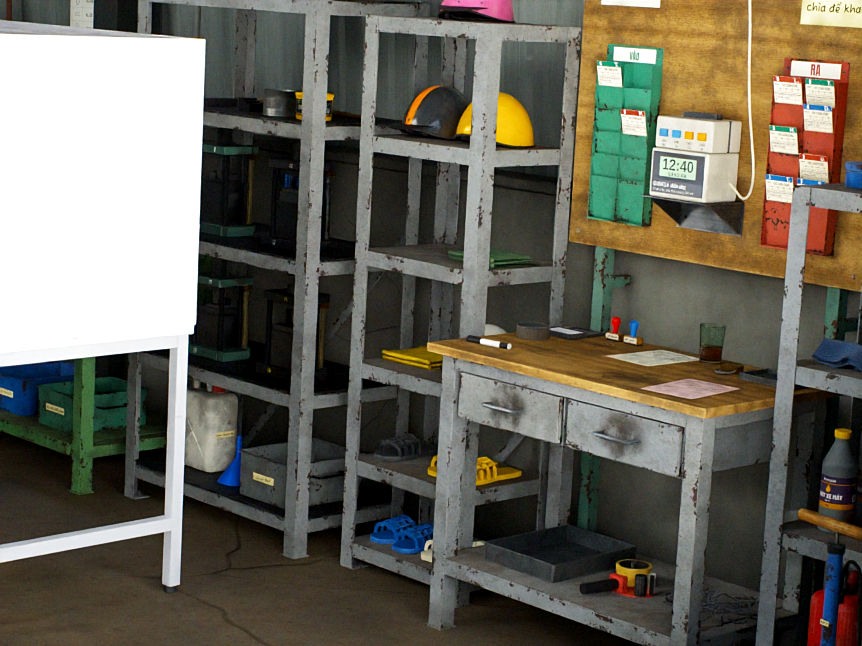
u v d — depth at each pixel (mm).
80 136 5202
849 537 4800
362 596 5734
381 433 6600
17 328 5158
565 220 5731
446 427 5397
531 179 6024
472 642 5386
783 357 4781
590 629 5549
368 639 5364
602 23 5586
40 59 5083
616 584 5200
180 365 5566
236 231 6380
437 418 6193
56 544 5368
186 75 5407
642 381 4996
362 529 6430
